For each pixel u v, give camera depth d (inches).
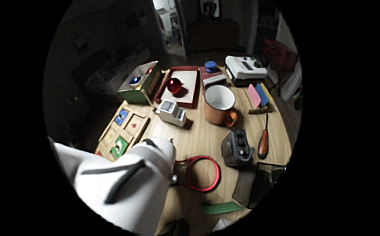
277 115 5.70
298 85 13.77
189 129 9.11
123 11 83.38
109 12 83.45
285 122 18.67
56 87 36.24
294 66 14.80
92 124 58.03
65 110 46.41
